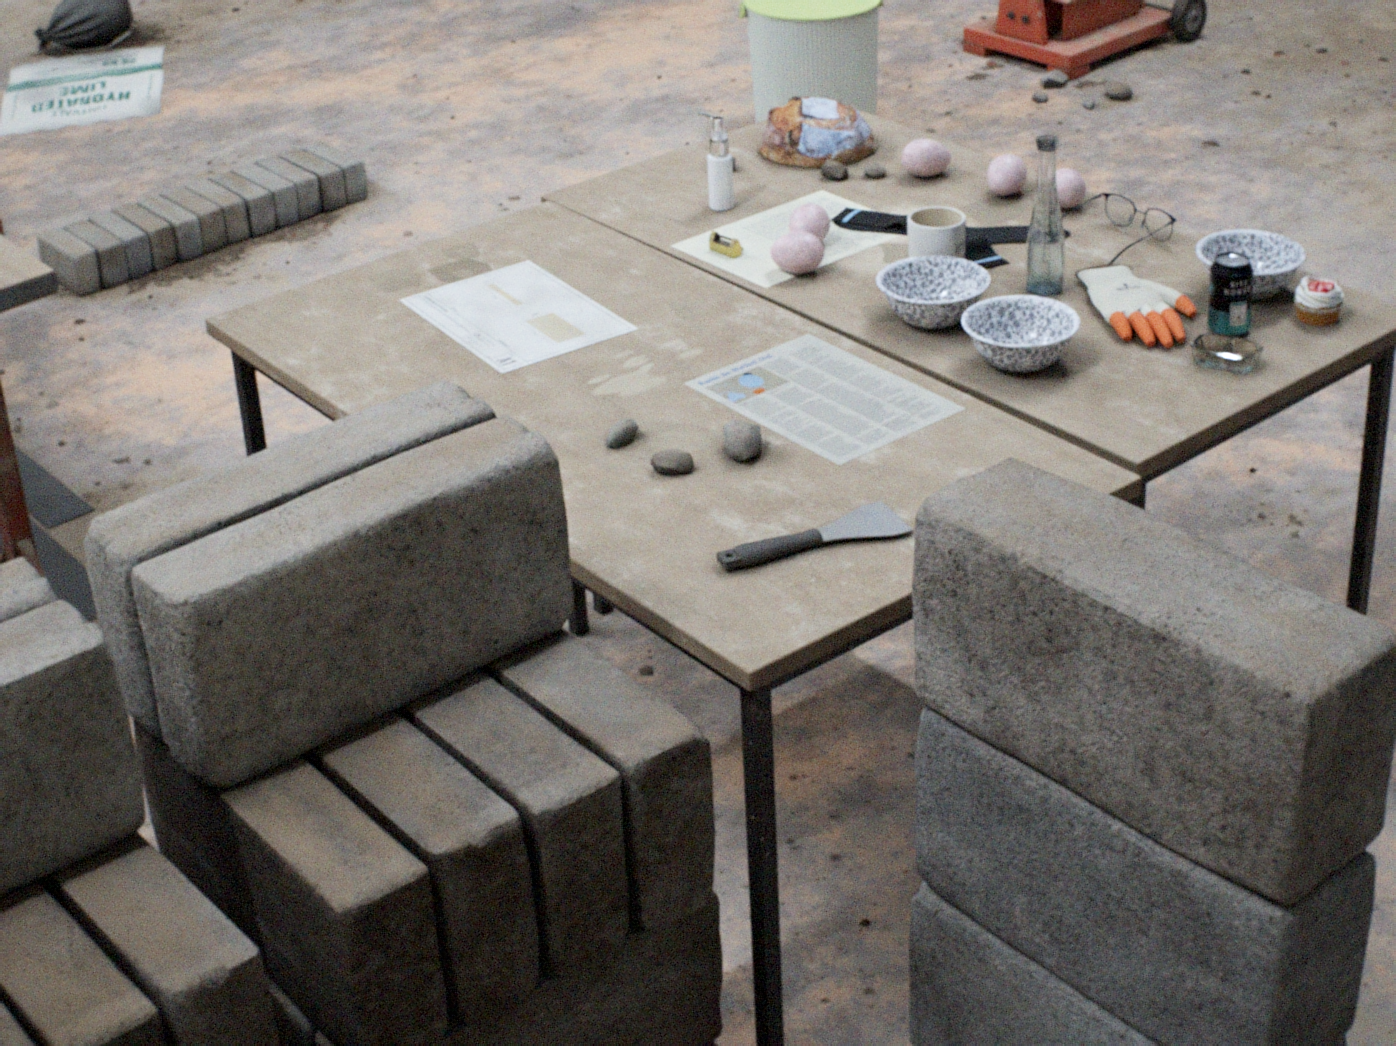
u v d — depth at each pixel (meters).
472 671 2.312
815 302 3.142
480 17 6.831
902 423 2.822
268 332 3.141
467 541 2.239
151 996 1.919
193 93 6.370
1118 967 1.999
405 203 5.538
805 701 3.625
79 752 2.007
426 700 2.270
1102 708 1.899
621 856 2.195
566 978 2.226
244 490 2.217
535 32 6.671
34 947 1.946
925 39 6.458
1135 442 2.755
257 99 6.286
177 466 4.406
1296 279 3.149
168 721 2.159
